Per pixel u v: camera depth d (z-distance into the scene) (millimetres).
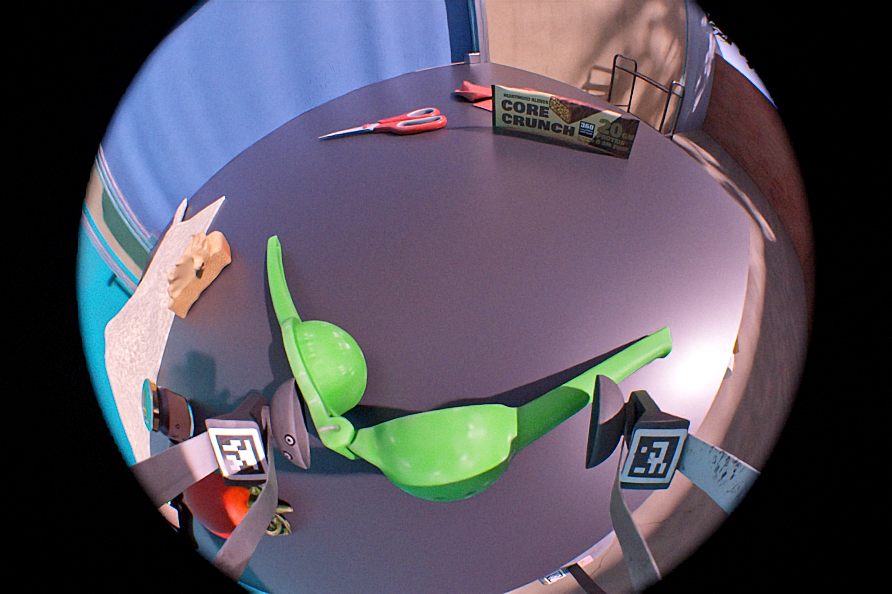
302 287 179
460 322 152
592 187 208
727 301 121
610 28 621
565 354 133
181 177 347
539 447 107
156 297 205
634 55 810
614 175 219
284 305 132
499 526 82
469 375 134
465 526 84
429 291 166
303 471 104
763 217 1043
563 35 667
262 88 365
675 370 110
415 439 67
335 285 176
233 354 151
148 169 226
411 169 244
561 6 511
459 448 65
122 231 255
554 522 77
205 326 168
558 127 245
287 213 236
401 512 91
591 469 92
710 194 202
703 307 127
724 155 1899
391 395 132
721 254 148
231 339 158
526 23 593
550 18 576
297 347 90
